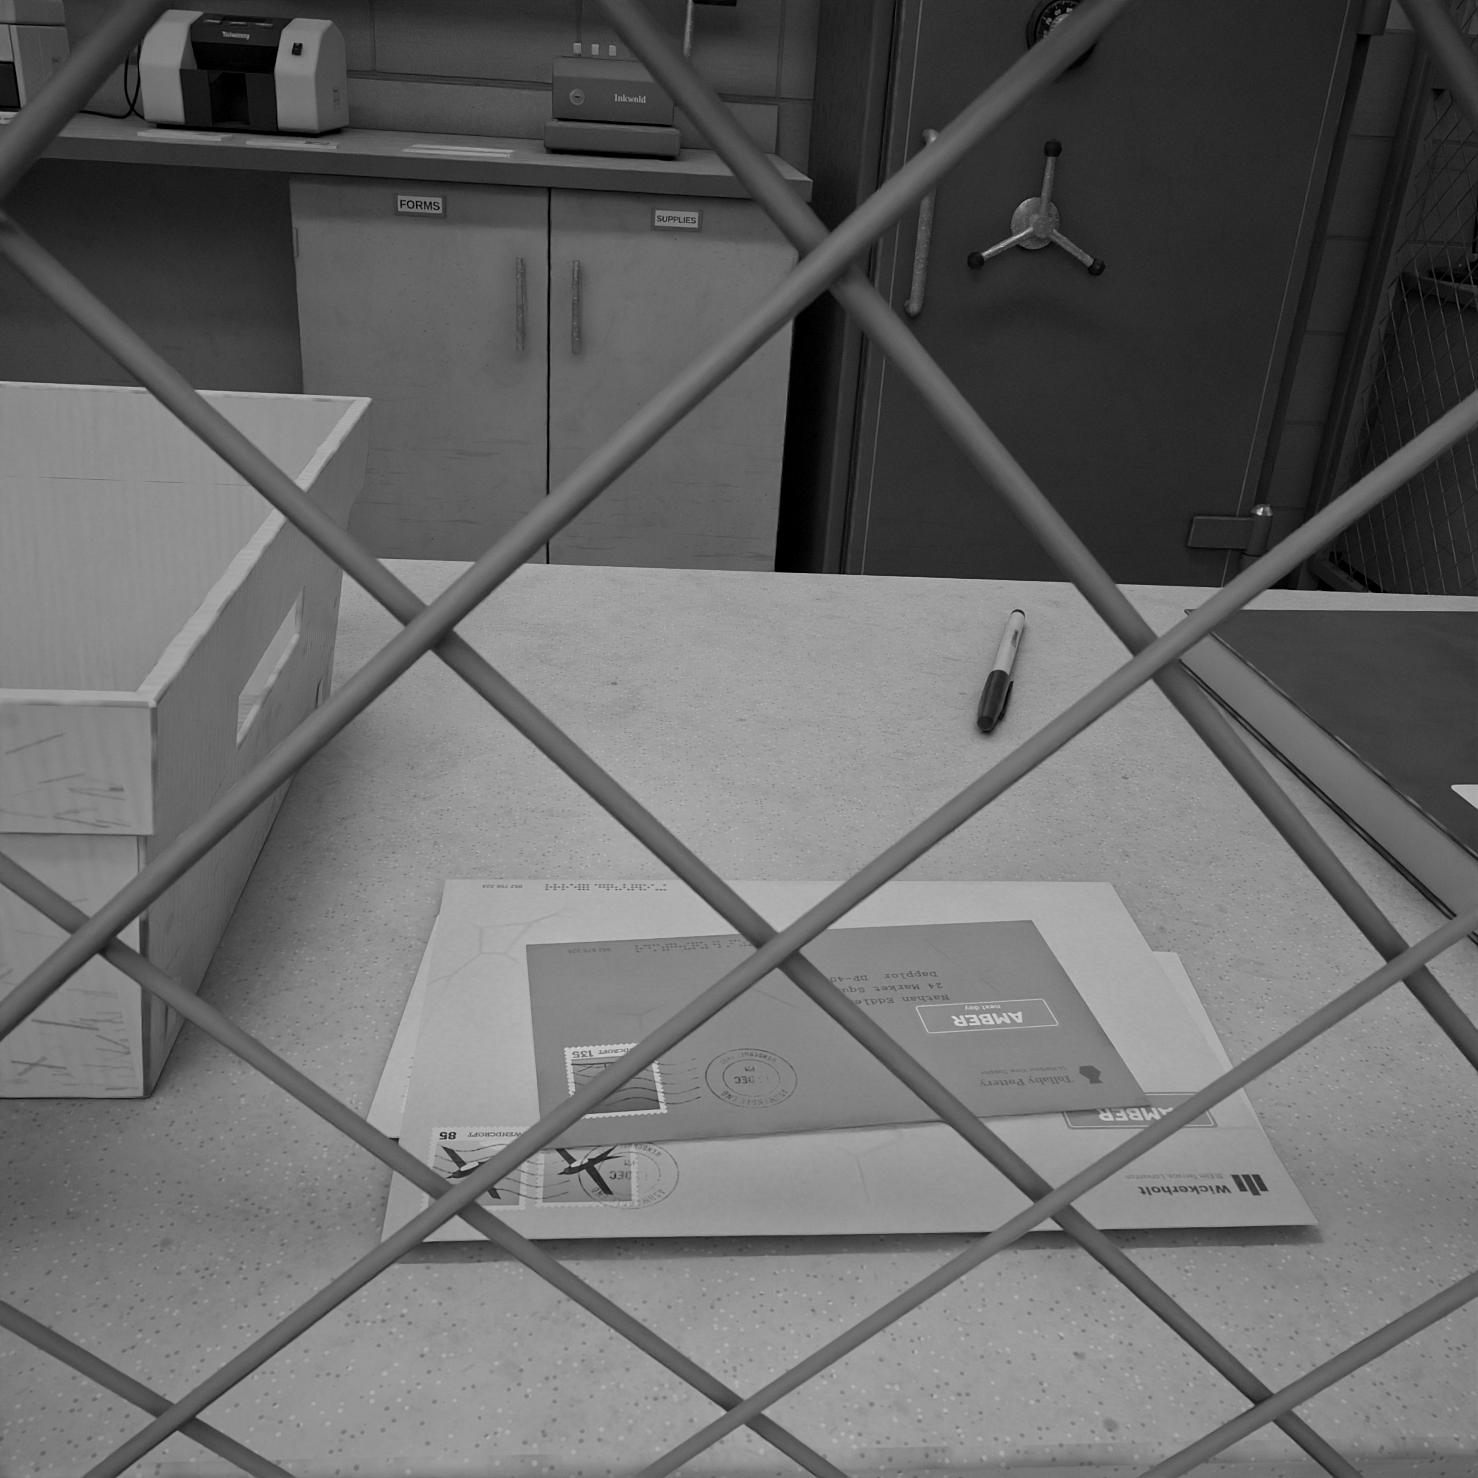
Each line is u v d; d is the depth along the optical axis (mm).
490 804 536
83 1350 181
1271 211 2351
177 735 331
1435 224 3096
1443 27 124
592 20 2814
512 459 2552
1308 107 2285
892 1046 168
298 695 524
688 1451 191
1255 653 649
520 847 509
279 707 487
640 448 132
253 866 483
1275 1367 322
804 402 2906
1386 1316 337
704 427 2551
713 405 2535
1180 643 144
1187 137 2292
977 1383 313
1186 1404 311
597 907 467
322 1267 331
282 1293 324
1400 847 533
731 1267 339
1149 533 2579
